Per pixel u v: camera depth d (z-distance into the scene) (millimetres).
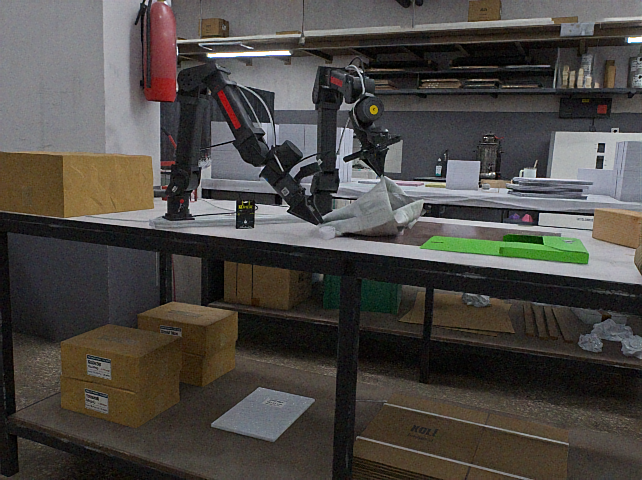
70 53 2920
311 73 7648
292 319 3044
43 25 2970
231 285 3232
